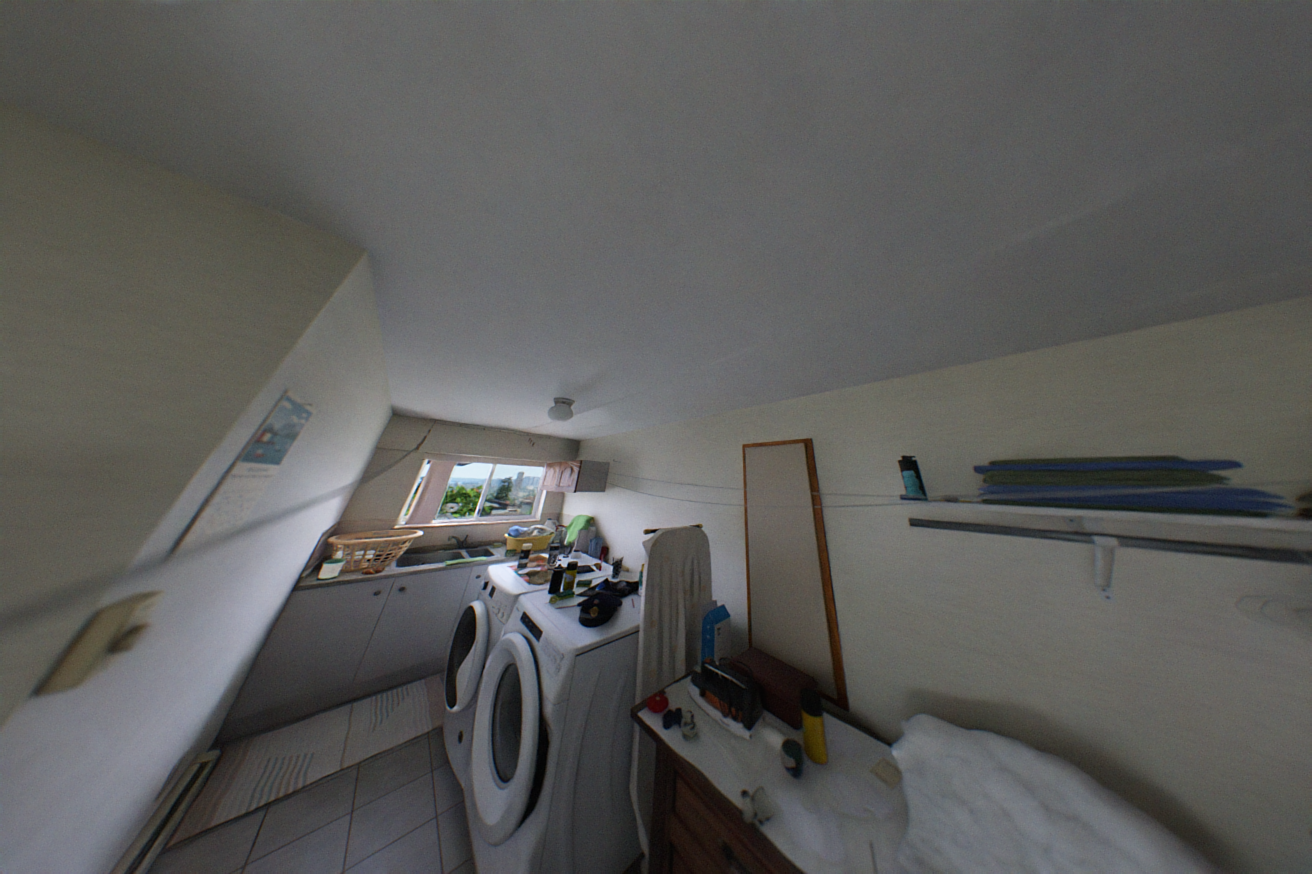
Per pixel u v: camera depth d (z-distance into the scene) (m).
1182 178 0.455
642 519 2.205
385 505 2.338
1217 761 0.607
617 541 2.337
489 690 1.248
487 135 0.430
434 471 2.613
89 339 0.411
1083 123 0.393
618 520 2.423
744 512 1.580
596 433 2.990
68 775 0.468
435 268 0.708
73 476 0.381
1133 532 0.759
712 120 0.403
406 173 0.488
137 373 0.430
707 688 1.001
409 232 0.606
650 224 0.568
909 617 1.003
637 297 0.791
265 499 0.725
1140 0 0.295
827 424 1.432
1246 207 0.496
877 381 1.328
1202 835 0.594
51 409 0.382
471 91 0.382
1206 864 0.474
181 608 0.572
